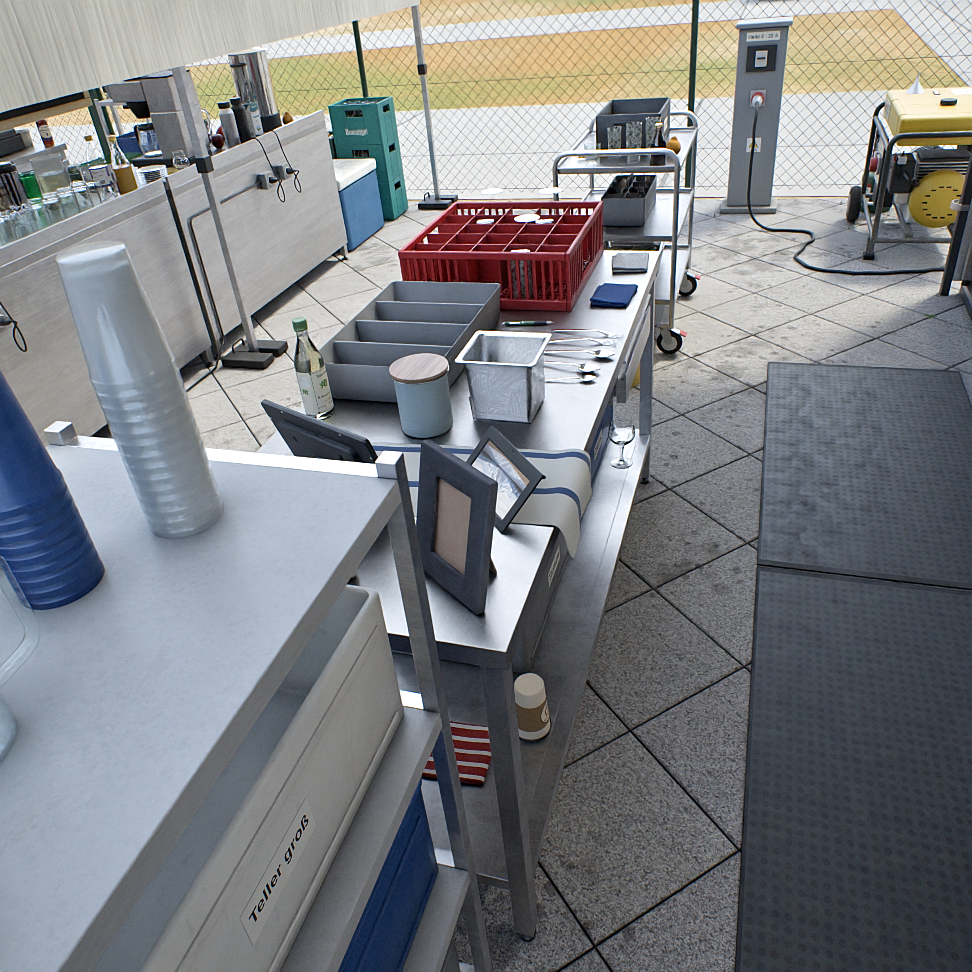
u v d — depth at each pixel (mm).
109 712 639
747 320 4214
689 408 3510
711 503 2930
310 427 1462
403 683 2049
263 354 4278
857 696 2154
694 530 2809
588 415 1767
